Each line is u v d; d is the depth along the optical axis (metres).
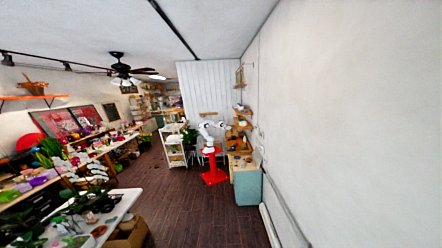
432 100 0.321
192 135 3.014
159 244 1.688
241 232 1.782
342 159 0.586
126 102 5.315
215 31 1.502
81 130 3.314
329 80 0.617
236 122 2.662
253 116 2.214
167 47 1.970
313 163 0.785
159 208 2.209
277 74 1.160
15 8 0.957
